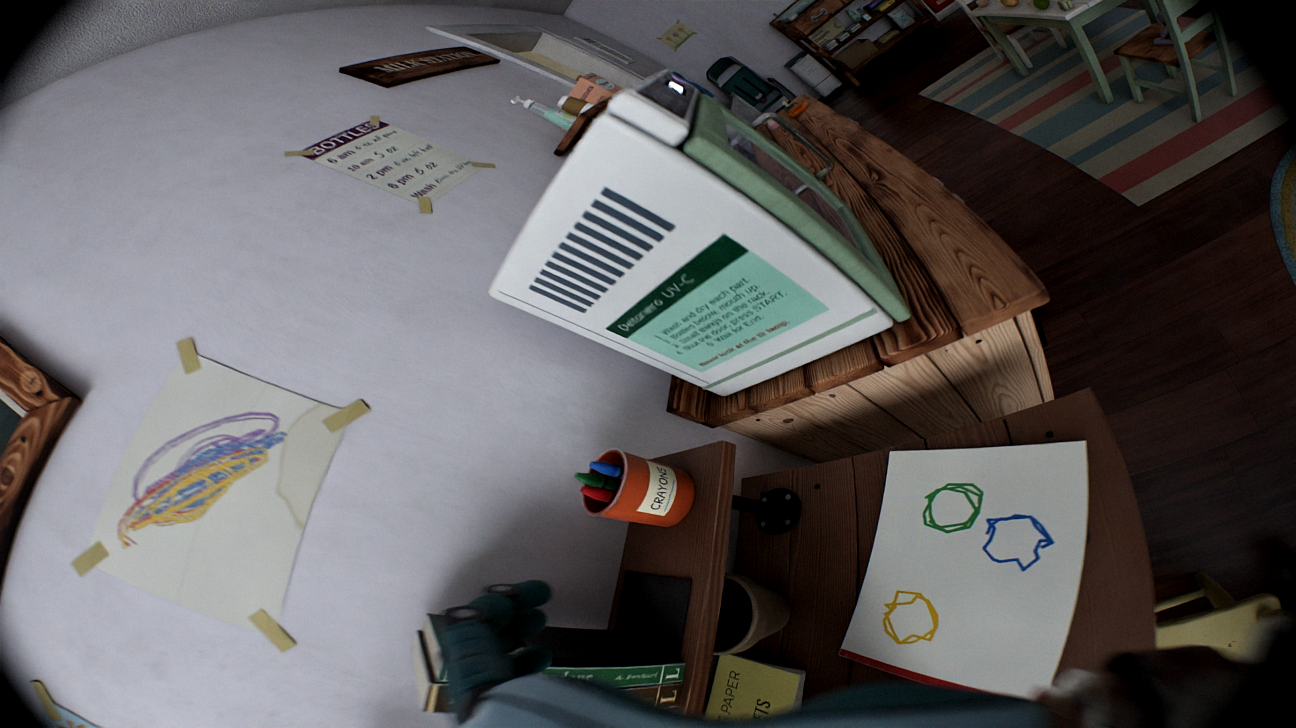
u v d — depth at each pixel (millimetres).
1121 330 507
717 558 294
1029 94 798
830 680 263
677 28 2250
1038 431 240
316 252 364
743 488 545
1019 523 214
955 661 183
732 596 399
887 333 372
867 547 337
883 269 360
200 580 164
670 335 433
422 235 467
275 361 296
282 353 303
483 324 464
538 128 779
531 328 503
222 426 238
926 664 201
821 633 312
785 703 261
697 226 289
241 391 262
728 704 306
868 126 1826
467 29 927
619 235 309
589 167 249
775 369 466
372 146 475
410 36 721
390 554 286
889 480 353
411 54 644
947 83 1271
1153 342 422
